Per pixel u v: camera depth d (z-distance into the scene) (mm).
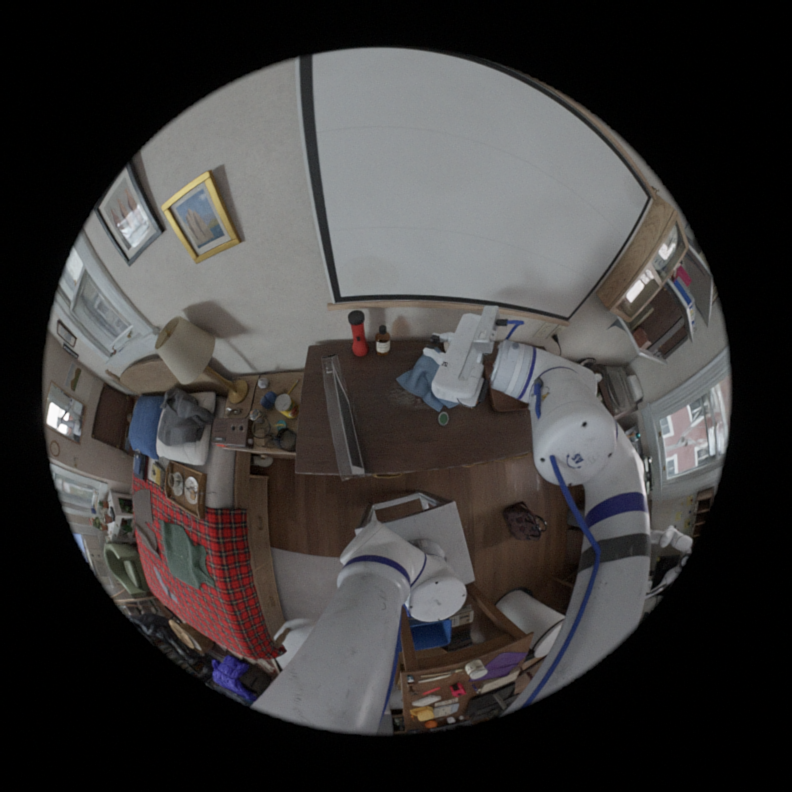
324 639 99
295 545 1062
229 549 623
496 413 623
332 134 132
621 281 281
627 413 771
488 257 410
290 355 814
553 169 124
